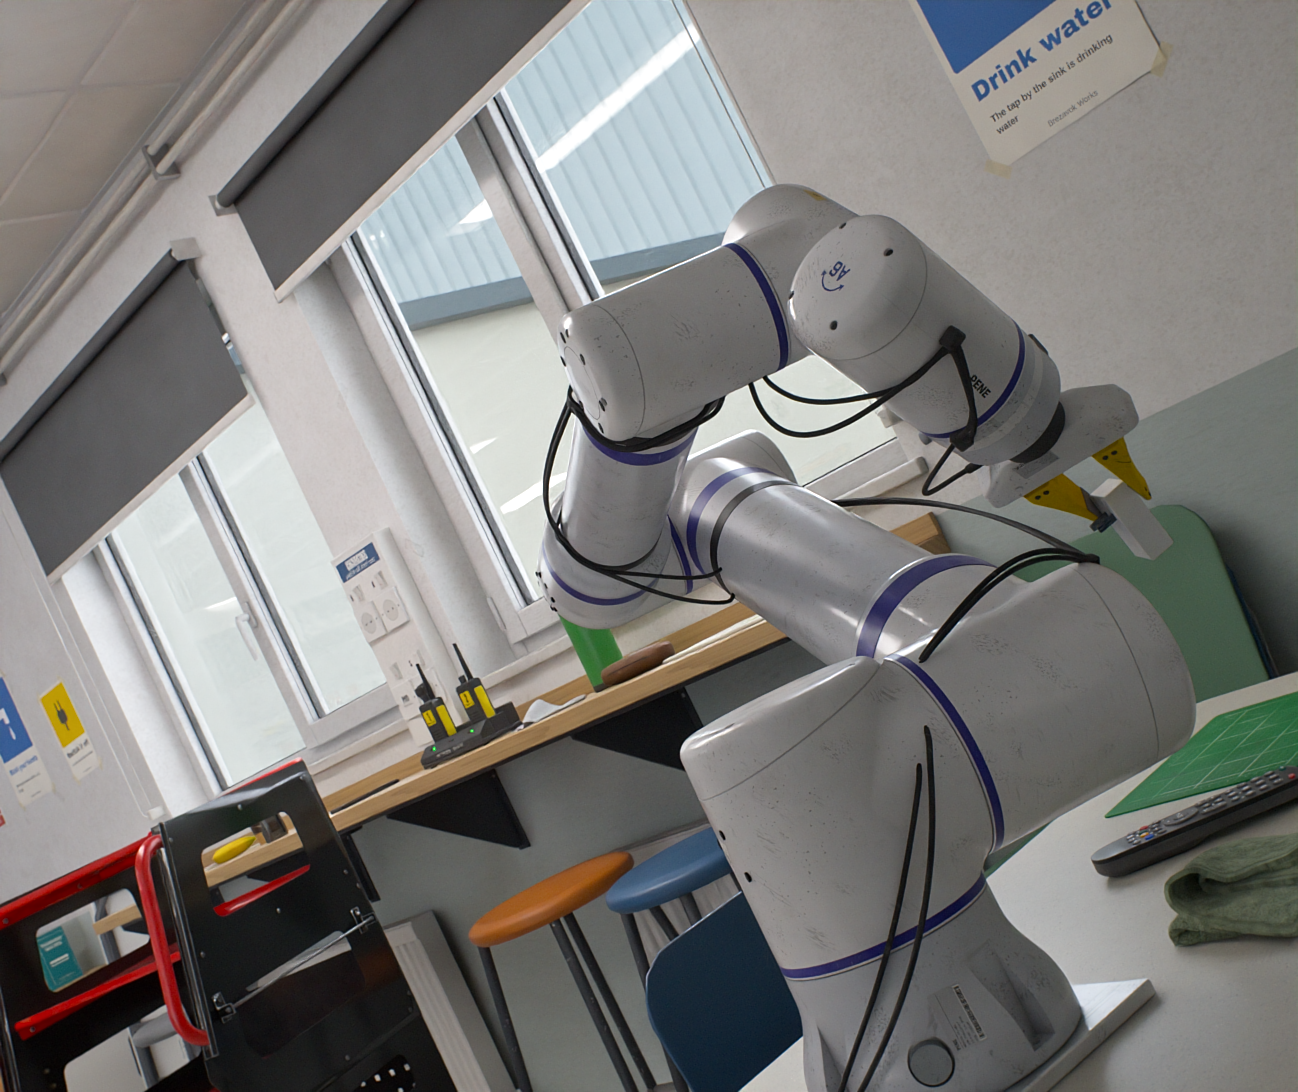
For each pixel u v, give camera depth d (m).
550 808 3.495
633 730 3.010
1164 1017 1.042
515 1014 3.801
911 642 1.175
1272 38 2.068
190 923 2.560
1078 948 1.260
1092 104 2.249
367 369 3.646
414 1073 2.838
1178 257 2.231
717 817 1.089
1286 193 2.111
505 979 3.788
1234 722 1.754
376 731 3.828
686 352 1.092
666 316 1.091
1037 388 1.082
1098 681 1.083
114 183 3.939
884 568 1.292
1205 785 1.552
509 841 3.561
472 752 3.070
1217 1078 0.918
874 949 1.039
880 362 1.021
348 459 3.624
